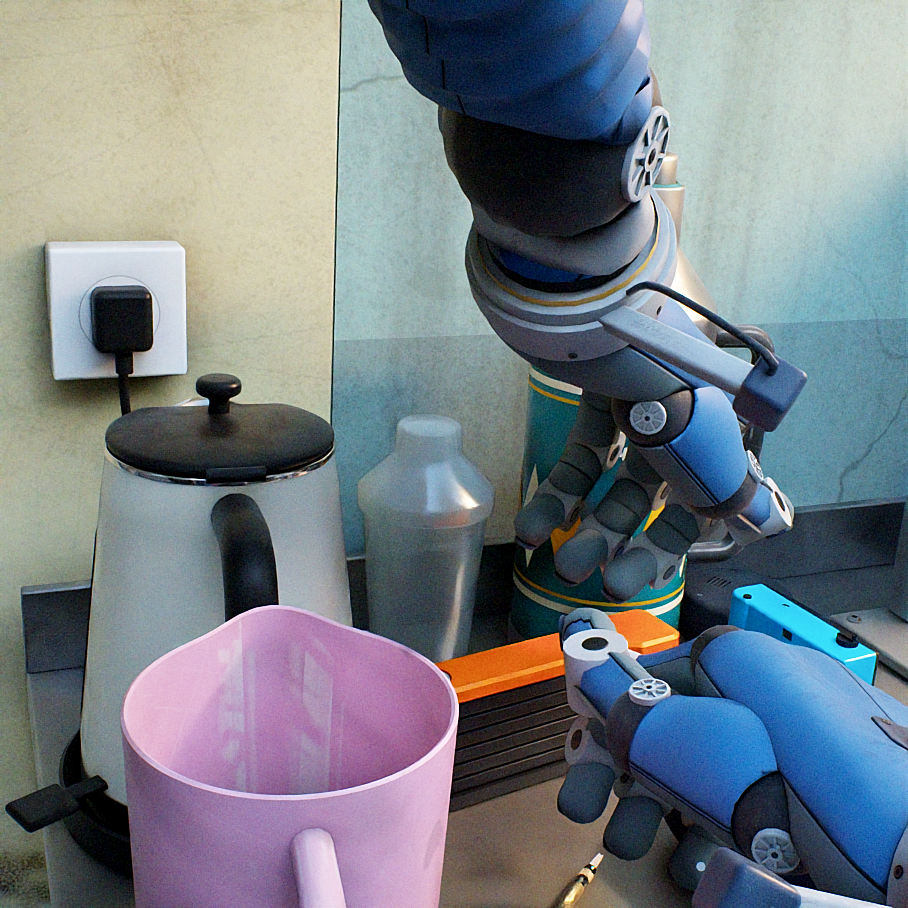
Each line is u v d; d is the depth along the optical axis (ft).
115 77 2.499
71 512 2.754
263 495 1.965
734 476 1.980
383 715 1.632
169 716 1.556
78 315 2.525
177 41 2.520
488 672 2.278
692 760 1.499
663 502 2.402
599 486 2.591
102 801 2.129
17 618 2.787
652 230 1.610
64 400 2.669
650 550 2.281
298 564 2.027
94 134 2.519
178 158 2.594
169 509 1.949
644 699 1.609
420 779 1.347
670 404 1.849
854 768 1.343
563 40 1.200
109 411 2.713
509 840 2.228
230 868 1.303
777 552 3.357
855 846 1.274
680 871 1.957
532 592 2.753
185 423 2.068
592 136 1.349
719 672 1.614
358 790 1.289
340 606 2.146
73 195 2.542
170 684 1.548
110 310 2.467
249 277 2.730
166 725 1.554
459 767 2.284
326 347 2.847
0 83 2.427
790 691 1.502
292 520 2.004
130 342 2.502
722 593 2.999
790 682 1.520
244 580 1.760
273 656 1.692
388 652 1.605
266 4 2.559
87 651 2.160
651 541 2.292
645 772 1.572
